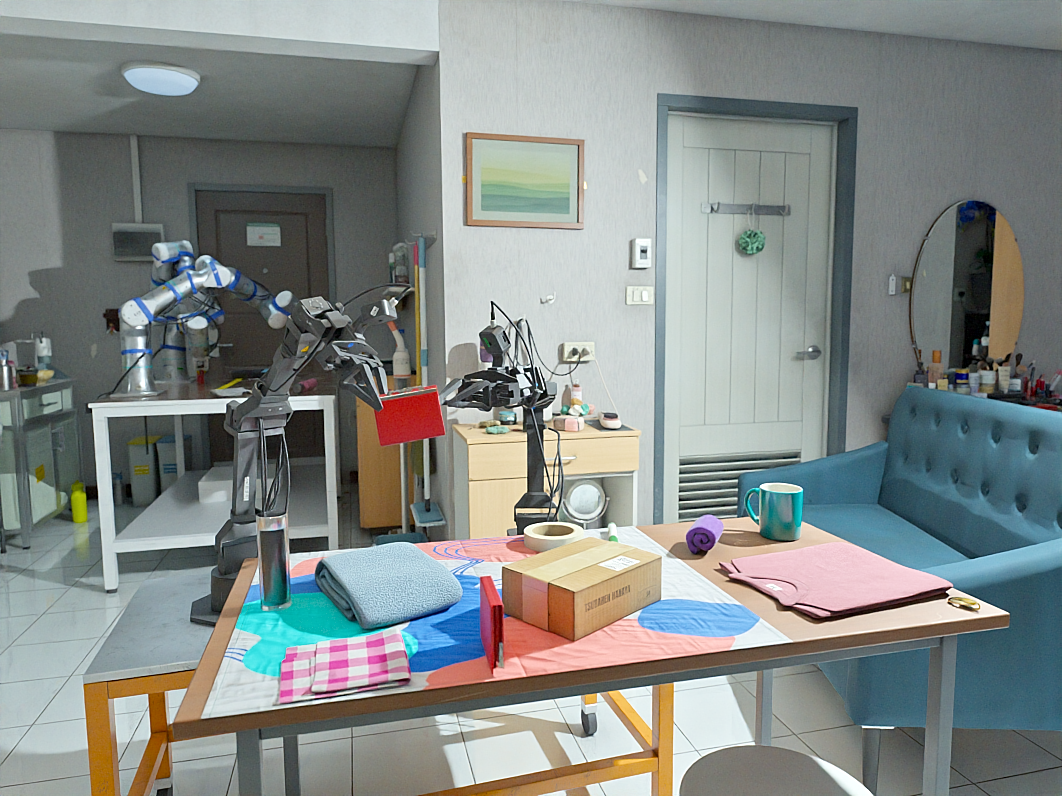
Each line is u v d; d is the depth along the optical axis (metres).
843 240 3.121
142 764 1.559
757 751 1.182
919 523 2.422
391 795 1.765
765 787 1.095
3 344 4.576
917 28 3.028
